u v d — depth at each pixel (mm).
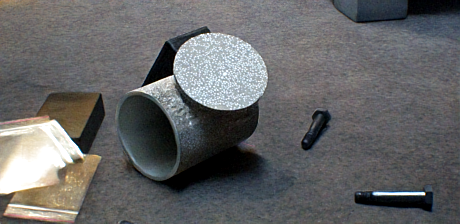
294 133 955
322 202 806
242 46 857
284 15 1397
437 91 1076
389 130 963
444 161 888
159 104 801
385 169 871
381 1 1350
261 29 1324
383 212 788
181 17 1386
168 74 899
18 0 1487
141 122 886
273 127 971
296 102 1042
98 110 968
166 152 890
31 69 1153
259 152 909
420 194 790
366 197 799
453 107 1027
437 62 1180
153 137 894
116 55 1208
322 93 1070
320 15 1397
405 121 987
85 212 788
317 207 797
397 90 1080
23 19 1377
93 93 988
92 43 1259
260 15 1396
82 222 771
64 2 1473
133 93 825
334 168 873
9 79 1117
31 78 1121
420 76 1127
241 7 1442
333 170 869
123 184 841
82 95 983
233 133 861
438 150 913
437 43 1259
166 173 845
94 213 787
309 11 1419
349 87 1089
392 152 909
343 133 955
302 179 850
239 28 1329
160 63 900
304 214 785
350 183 842
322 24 1349
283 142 933
